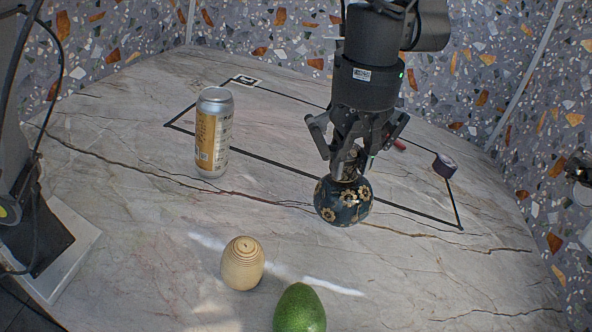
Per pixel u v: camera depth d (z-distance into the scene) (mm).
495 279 430
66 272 242
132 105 613
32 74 416
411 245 470
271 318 309
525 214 662
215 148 435
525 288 417
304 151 632
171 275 318
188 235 378
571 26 503
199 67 906
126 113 579
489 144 1007
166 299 288
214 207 436
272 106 777
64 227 285
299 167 579
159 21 855
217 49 1118
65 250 264
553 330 318
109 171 424
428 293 385
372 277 396
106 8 571
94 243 296
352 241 450
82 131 483
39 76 441
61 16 430
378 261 425
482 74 863
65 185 362
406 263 432
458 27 794
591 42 417
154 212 390
